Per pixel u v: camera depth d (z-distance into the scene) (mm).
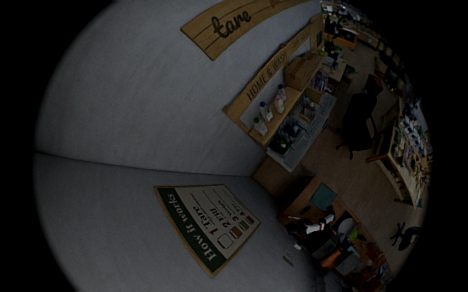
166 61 320
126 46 150
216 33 320
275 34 471
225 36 354
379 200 908
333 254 569
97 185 268
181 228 447
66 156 145
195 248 398
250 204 1176
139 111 390
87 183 223
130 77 261
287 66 760
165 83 393
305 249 921
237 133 1053
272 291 330
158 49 254
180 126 614
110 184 333
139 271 175
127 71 233
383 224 684
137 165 543
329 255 596
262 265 498
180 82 439
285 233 1034
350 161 1418
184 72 414
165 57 302
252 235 727
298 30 491
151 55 256
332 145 1635
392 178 637
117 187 358
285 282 412
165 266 255
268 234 850
